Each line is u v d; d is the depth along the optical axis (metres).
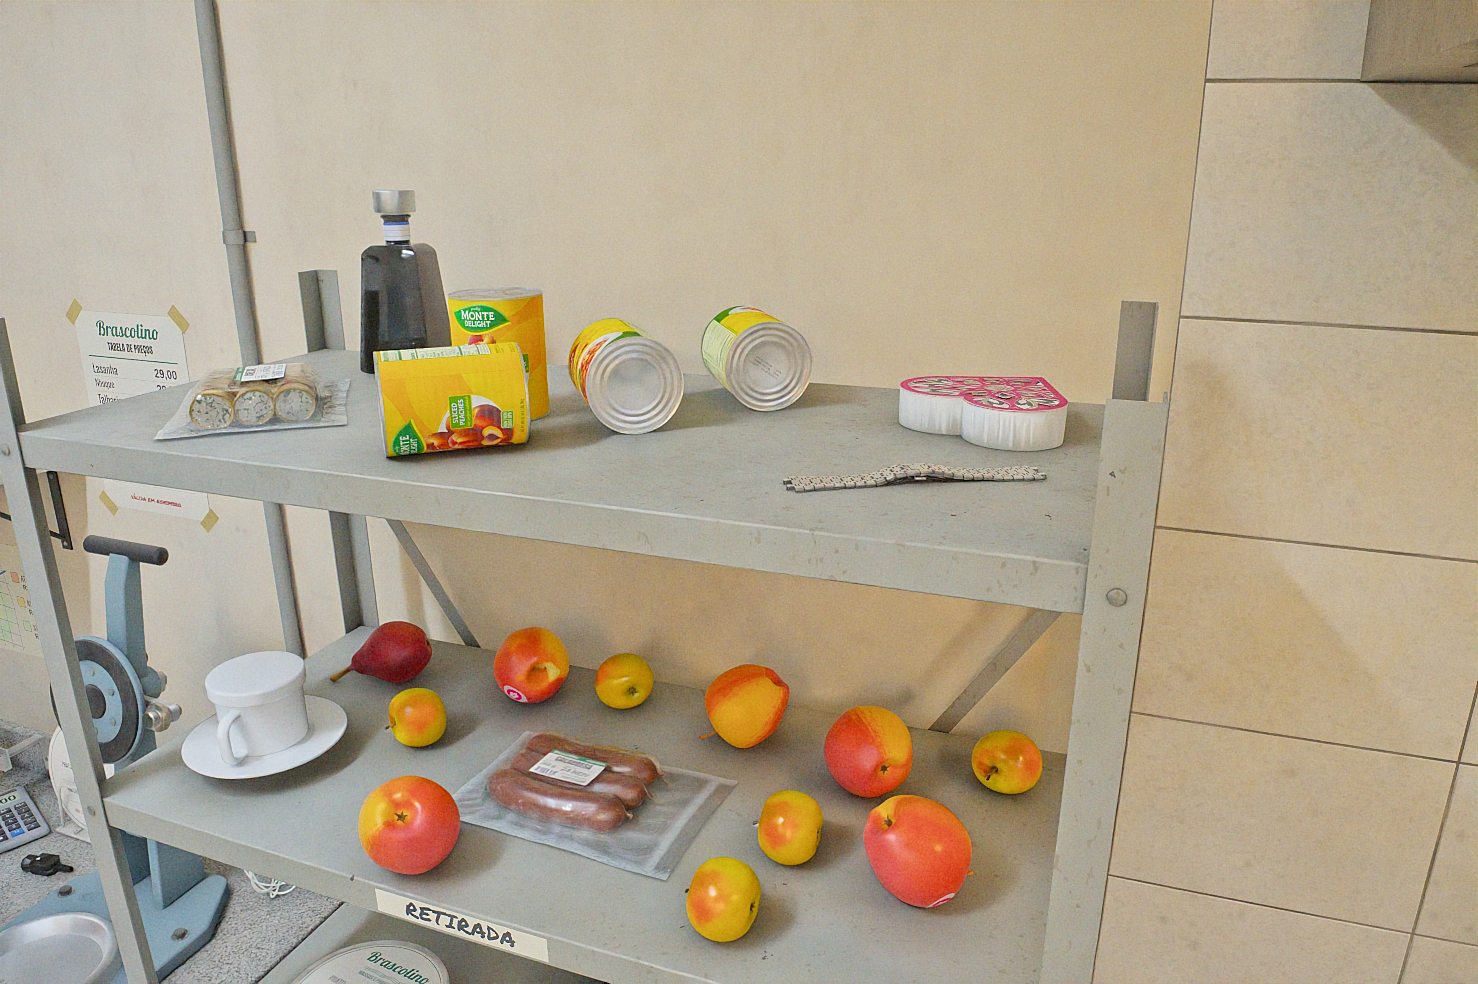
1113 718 0.559
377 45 1.125
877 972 0.731
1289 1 0.813
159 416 0.869
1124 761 1.054
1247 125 0.850
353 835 0.882
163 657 1.562
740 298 1.063
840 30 0.951
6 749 1.480
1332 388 0.885
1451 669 0.915
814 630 1.145
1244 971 1.073
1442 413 0.860
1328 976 1.042
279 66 1.178
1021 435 0.747
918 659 1.111
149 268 1.340
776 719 0.992
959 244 0.970
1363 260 0.848
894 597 1.099
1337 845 0.999
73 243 1.378
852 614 1.123
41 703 1.720
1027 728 1.089
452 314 0.818
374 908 0.832
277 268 1.264
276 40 1.169
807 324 1.046
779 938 0.765
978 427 0.762
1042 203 0.934
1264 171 0.856
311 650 1.438
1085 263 0.936
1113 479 0.522
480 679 1.152
